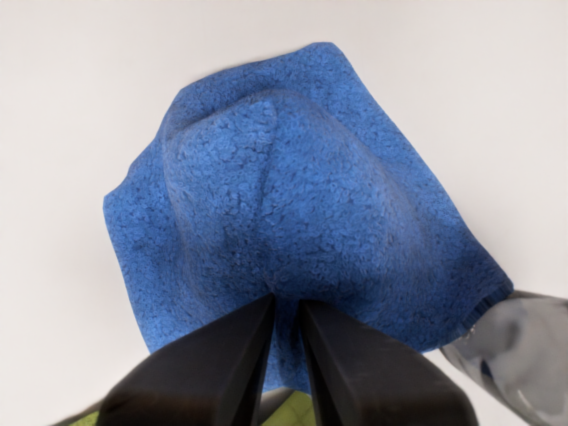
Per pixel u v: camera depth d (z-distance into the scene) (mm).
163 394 69
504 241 185
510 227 185
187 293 175
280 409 170
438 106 190
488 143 188
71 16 198
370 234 129
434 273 156
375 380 75
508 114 189
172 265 181
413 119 190
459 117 189
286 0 196
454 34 192
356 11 194
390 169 181
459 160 188
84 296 188
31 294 188
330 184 125
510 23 192
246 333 100
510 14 192
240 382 85
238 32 195
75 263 189
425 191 178
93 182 191
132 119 193
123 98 194
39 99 195
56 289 188
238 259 146
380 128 186
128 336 186
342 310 128
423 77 191
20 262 189
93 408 184
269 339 131
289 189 120
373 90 191
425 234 162
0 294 189
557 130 188
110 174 192
